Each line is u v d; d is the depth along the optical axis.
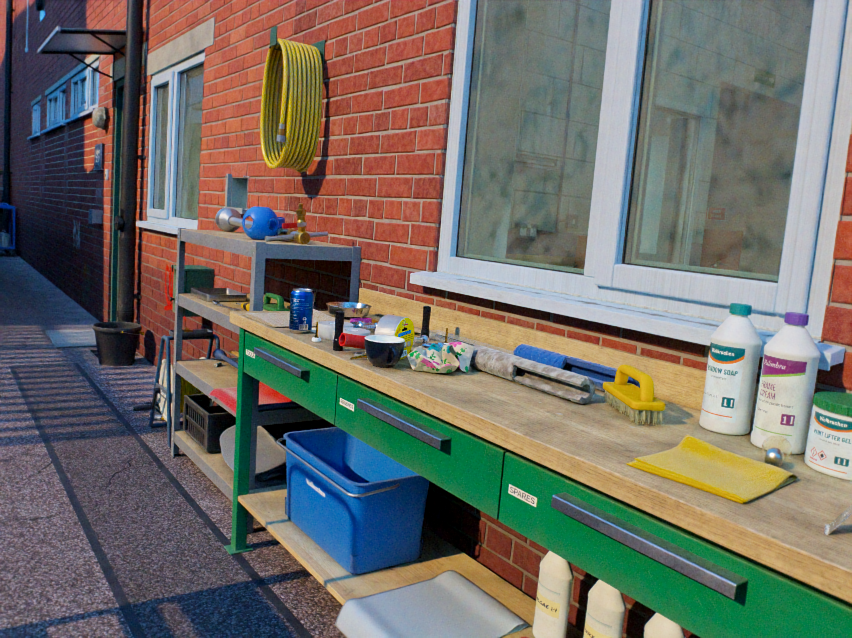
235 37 3.612
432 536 2.159
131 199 5.102
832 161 1.266
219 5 3.803
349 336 1.744
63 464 3.008
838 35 1.236
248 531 2.514
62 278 8.265
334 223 2.767
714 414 1.286
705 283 1.462
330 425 2.820
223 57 3.758
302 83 2.721
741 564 0.897
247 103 3.484
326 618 2.025
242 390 2.298
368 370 1.593
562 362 1.645
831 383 1.257
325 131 2.817
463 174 2.179
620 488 1.021
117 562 2.236
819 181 1.270
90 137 6.770
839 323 1.245
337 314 1.769
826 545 0.825
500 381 1.579
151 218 5.030
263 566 2.293
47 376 4.419
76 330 5.930
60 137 8.289
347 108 2.672
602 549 1.084
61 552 2.265
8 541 2.303
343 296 2.724
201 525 2.549
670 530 0.984
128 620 1.930
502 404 1.377
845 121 1.246
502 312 1.983
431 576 1.914
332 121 2.770
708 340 1.400
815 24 1.267
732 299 1.413
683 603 0.967
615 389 1.381
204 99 4.012
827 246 1.276
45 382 4.277
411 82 2.332
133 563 2.239
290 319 1.989
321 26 2.841
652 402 1.295
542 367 1.501
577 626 1.762
